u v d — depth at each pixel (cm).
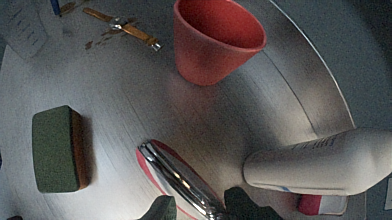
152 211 5.7
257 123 21.1
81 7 19.8
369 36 7.8
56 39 16.4
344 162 5.6
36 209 8.8
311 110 24.0
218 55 12.2
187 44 12.7
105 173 13.9
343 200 10.9
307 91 23.1
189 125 18.3
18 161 9.7
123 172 14.6
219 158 17.9
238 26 16.7
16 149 10.0
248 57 13.0
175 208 7.9
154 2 24.3
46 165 9.4
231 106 20.7
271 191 18.3
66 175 10.0
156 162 6.6
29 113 12.3
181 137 17.5
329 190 6.5
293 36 19.9
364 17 6.8
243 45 17.0
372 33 6.9
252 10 23.4
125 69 18.3
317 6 13.5
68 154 10.7
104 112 15.9
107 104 16.3
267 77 25.0
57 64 15.5
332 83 17.5
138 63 19.0
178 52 15.4
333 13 11.8
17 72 12.4
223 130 19.2
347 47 12.8
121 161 14.9
